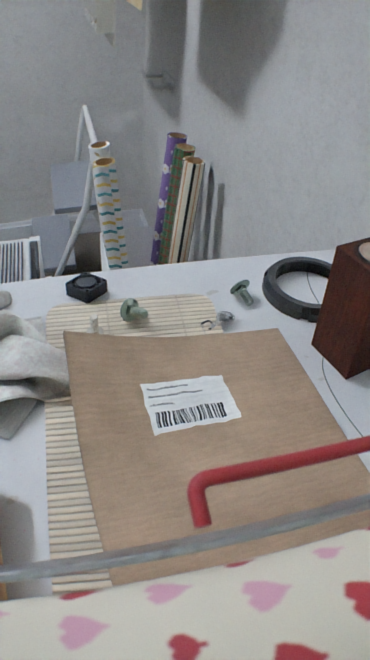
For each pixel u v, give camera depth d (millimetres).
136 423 426
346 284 455
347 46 622
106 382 439
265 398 463
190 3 1239
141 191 2300
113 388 439
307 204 823
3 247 1333
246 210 1093
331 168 731
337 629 120
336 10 622
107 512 370
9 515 371
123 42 1832
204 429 431
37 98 1896
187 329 528
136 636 120
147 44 1818
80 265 2165
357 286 443
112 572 336
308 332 543
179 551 159
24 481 394
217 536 168
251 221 1074
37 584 333
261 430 435
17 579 147
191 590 139
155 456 408
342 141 688
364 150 641
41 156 2067
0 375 440
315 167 777
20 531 362
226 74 1078
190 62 1323
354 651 114
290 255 648
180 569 341
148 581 153
